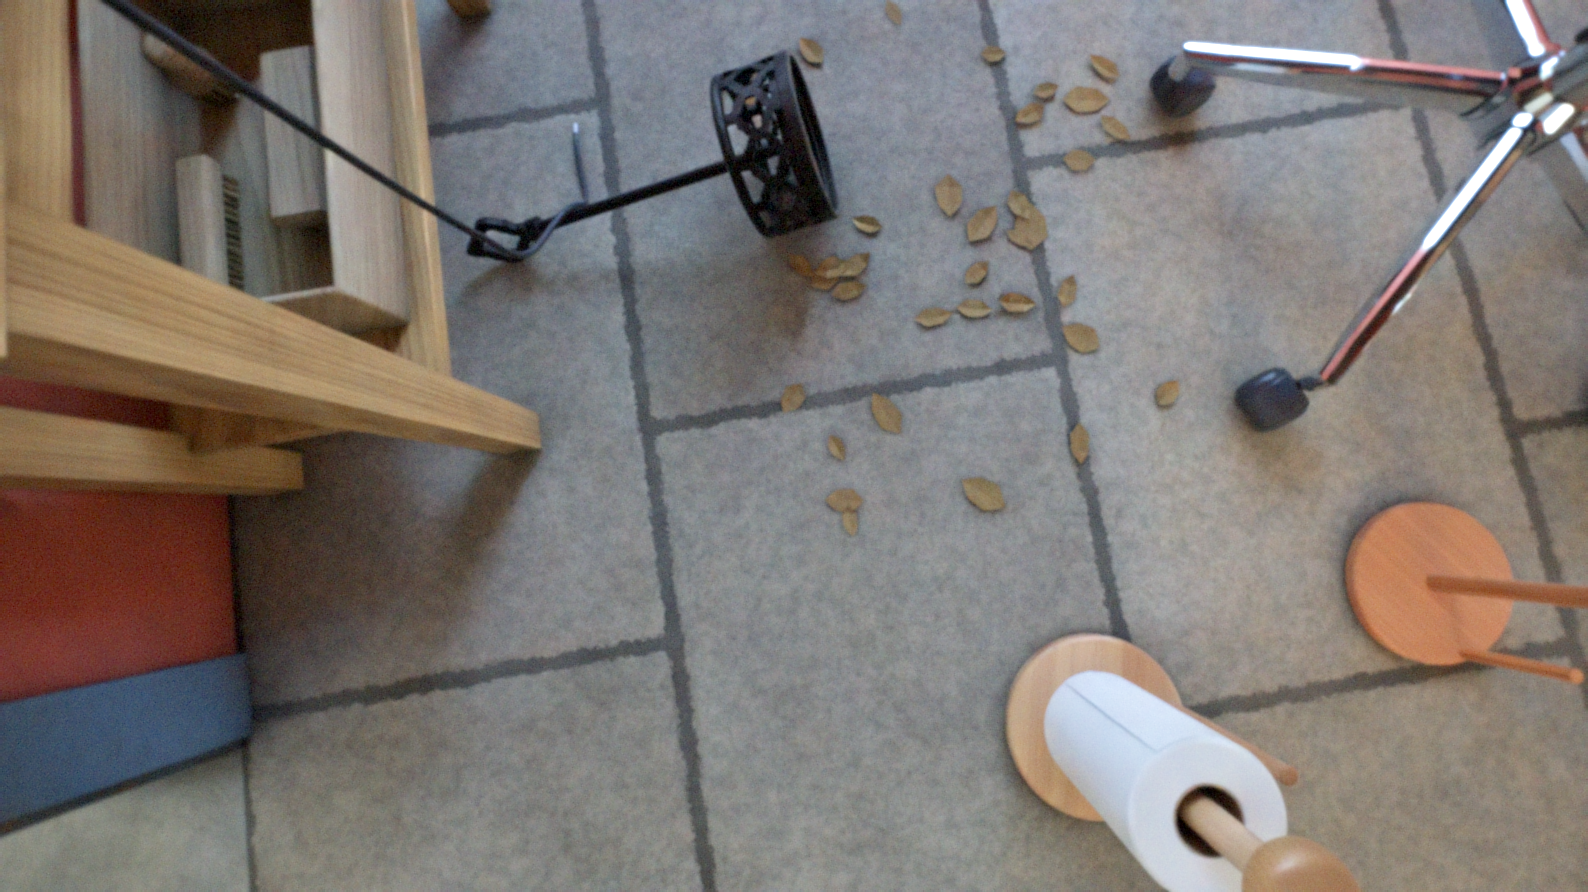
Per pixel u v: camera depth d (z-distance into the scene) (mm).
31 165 318
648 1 859
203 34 697
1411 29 843
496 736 751
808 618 763
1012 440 785
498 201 828
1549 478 774
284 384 426
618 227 822
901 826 735
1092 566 767
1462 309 799
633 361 801
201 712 700
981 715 748
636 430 791
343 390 478
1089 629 758
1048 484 779
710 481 783
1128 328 800
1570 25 842
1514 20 680
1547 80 633
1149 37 846
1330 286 804
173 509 722
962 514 775
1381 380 789
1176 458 781
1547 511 769
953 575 767
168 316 356
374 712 755
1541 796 732
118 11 315
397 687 758
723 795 741
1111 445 783
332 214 585
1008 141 831
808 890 728
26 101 321
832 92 841
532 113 842
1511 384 787
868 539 773
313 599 771
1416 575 746
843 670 756
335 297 581
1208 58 730
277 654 764
